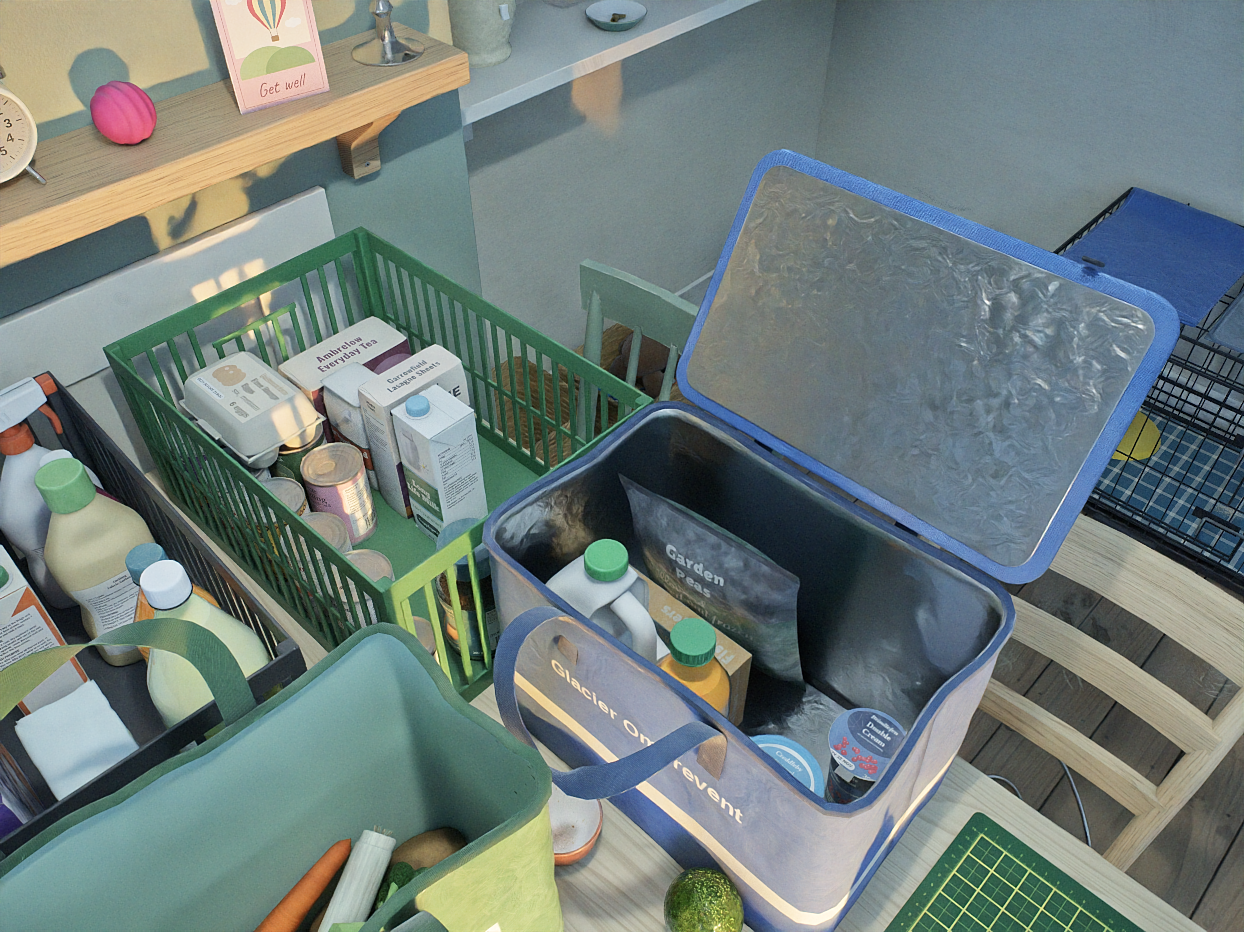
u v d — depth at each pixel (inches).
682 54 90.65
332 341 53.63
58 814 29.59
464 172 60.50
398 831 36.95
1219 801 71.30
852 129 110.42
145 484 39.27
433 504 47.05
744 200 37.86
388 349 53.14
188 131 43.11
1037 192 99.04
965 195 104.76
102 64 42.94
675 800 35.18
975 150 101.42
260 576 46.80
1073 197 96.73
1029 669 79.34
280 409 45.99
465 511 48.15
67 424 45.27
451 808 37.78
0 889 24.66
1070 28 89.16
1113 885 37.44
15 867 24.66
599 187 91.27
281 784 30.58
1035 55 92.49
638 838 38.83
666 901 34.53
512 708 30.40
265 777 29.84
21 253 38.55
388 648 30.21
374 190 56.36
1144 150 89.95
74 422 45.25
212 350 53.41
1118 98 89.28
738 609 37.59
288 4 42.77
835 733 37.52
